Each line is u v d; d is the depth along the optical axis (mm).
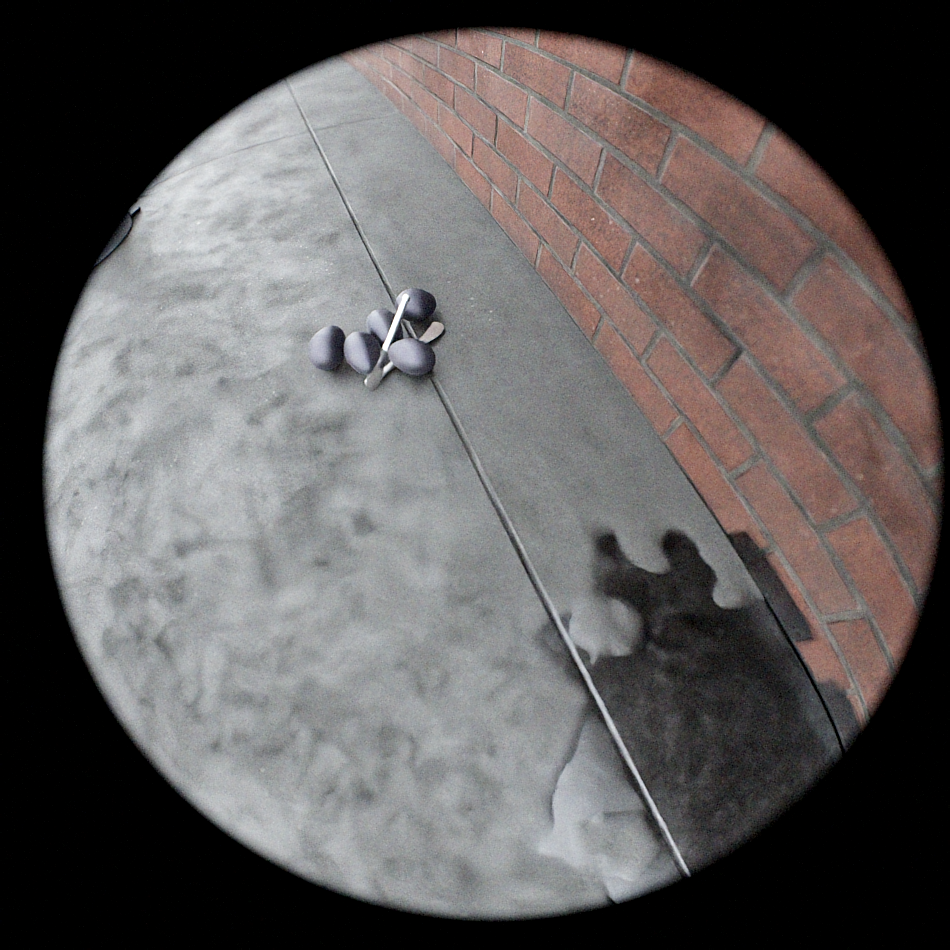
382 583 520
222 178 929
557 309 762
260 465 578
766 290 382
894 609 350
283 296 732
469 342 709
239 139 1047
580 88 476
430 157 999
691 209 422
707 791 432
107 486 543
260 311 712
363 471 587
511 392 668
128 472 556
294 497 561
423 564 534
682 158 399
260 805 393
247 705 441
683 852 397
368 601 508
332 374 659
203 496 550
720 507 570
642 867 390
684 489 612
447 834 401
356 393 645
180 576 499
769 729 466
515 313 749
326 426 615
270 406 624
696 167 390
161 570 500
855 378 330
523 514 575
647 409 646
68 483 537
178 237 808
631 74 392
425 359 624
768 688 490
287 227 830
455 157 920
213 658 460
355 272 772
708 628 522
